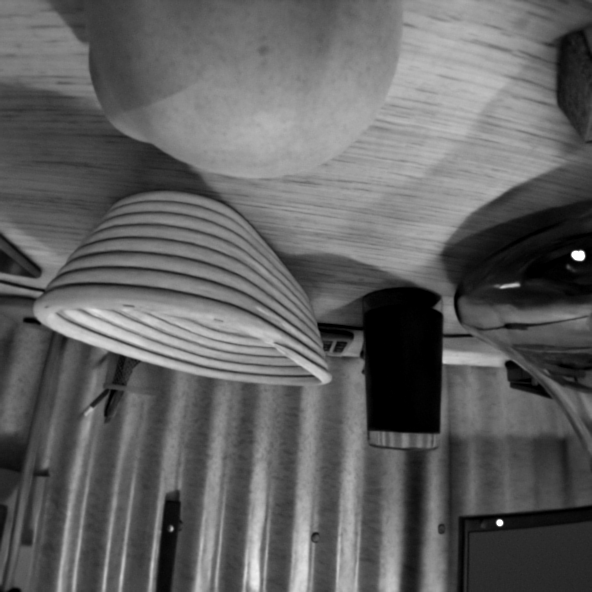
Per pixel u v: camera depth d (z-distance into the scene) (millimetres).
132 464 546
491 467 607
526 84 110
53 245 262
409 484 589
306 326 250
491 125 129
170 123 56
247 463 562
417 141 142
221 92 50
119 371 473
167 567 480
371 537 548
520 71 106
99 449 550
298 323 234
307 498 560
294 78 51
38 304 155
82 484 522
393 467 590
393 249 233
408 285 290
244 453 570
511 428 646
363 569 534
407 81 115
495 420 633
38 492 495
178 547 516
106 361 595
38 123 140
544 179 154
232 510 544
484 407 649
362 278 283
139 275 144
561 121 122
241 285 170
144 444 563
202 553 506
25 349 578
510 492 603
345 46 53
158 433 561
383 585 517
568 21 88
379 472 581
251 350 357
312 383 326
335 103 58
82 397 559
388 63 65
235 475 563
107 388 453
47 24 98
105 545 488
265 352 355
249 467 559
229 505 548
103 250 158
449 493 590
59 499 503
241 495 546
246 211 202
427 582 525
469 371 670
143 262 150
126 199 185
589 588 393
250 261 188
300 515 544
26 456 430
